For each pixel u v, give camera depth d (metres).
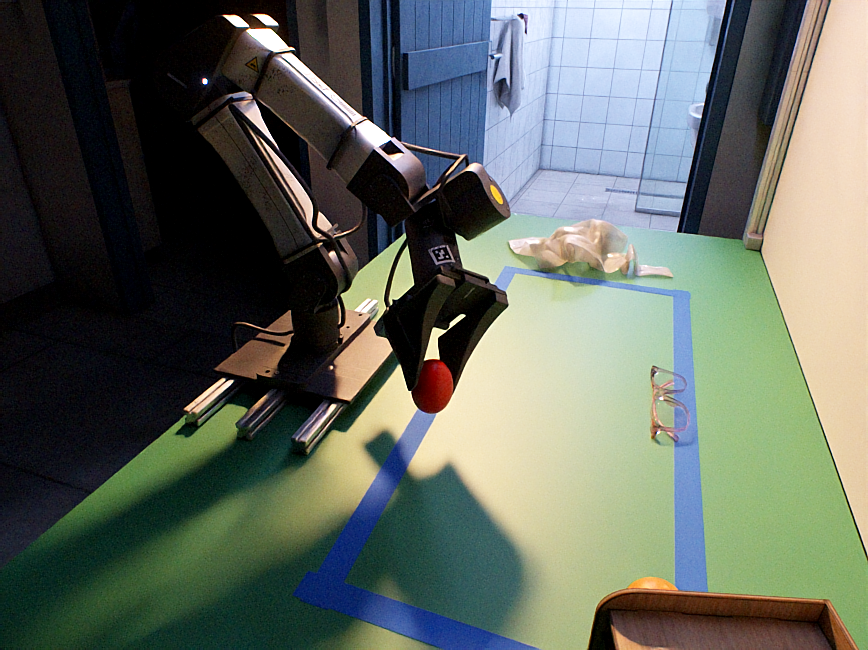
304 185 0.648
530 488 0.619
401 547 0.549
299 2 1.724
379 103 1.822
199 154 5.358
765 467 0.651
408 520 0.578
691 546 0.554
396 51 1.843
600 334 0.911
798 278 0.925
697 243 1.270
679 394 0.772
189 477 0.627
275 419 0.716
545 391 0.775
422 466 0.646
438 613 0.490
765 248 1.192
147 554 0.539
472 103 2.540
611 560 0.539
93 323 2.527
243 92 0.691
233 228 3.611
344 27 1.710
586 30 4.443
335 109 0.640
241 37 0.617
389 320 0.636
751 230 1.250
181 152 5.422
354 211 1.967
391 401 0.751
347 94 1.796
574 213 3.948
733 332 0.922
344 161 0.649
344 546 0.549
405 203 0.644
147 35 5.042
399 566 0.531
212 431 0.695
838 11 0.972
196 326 2.514
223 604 0.495
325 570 0.526
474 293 0.626
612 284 1.076
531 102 4.276
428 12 1.971
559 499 0.605
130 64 4.933
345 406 0.733
